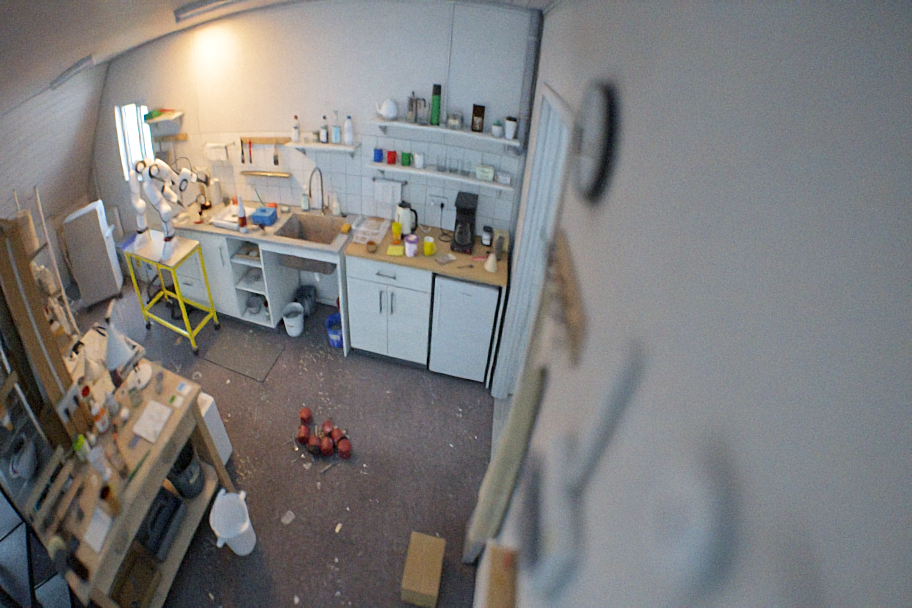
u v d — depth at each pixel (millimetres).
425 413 2910
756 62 227
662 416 408
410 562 1859
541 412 1147
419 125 2591
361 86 2677
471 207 2687
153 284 3721
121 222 3834
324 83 2698
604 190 757
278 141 2978
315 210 3235
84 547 866
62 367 1083
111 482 1138
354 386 3031
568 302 921
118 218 3743
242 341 3226
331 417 2740
